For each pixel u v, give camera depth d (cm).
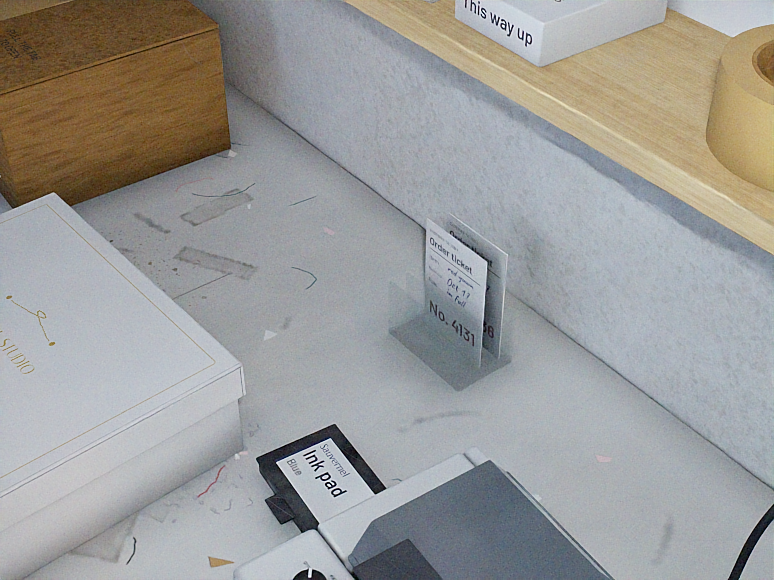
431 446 93.6
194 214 119.1
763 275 82.1
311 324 105.5
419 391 98.6
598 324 100.3
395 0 76.6
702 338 90.1
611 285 96.7
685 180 60.3
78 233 100.1
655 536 86.3
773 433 87.8
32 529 81.5
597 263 97.1
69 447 80.4
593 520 87.5
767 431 88.2
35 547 82.6
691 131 63.5
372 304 107.7
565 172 95.7
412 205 117.9
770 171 58.2
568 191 96.4
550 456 92.7
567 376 100.0
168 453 87.3
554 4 69.3
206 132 125.8
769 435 88.2
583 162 93.3
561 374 100.2
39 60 113.1
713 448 93.3
